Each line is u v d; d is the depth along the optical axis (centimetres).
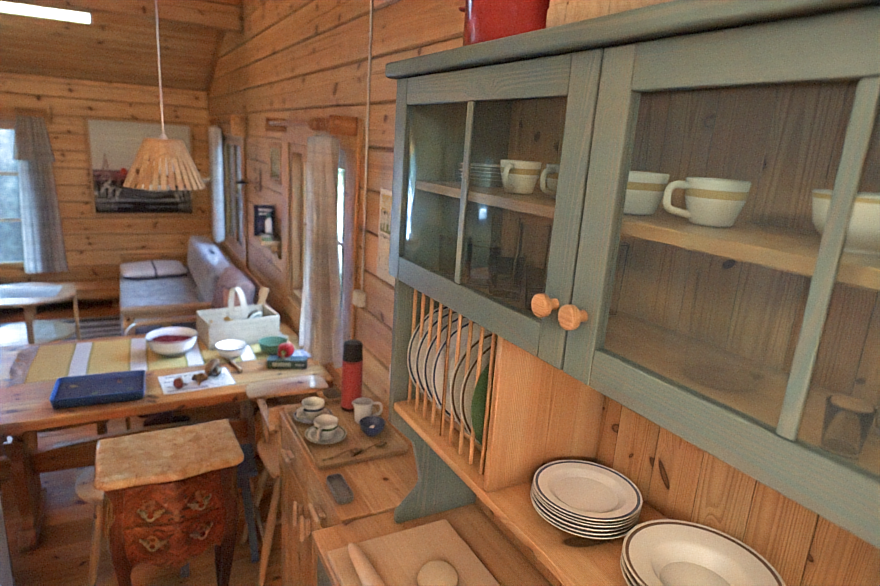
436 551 142.9
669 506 104.7
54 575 243.2
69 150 568.2
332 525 164.5
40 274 580.9
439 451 124.1
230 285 364.0
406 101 122.8
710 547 89.8
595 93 74.3
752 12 53.8
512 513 103.5
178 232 632.4
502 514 103.8
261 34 377.7
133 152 591.2
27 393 242.8
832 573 80.4
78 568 247.8
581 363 79.8
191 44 520.0
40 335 464.6
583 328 79.0
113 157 584.2
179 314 420.6
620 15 67.6
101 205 590.0
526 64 86.2
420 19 183.1
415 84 118.4
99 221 594.8
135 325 384.2
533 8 103.5
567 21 82.8
